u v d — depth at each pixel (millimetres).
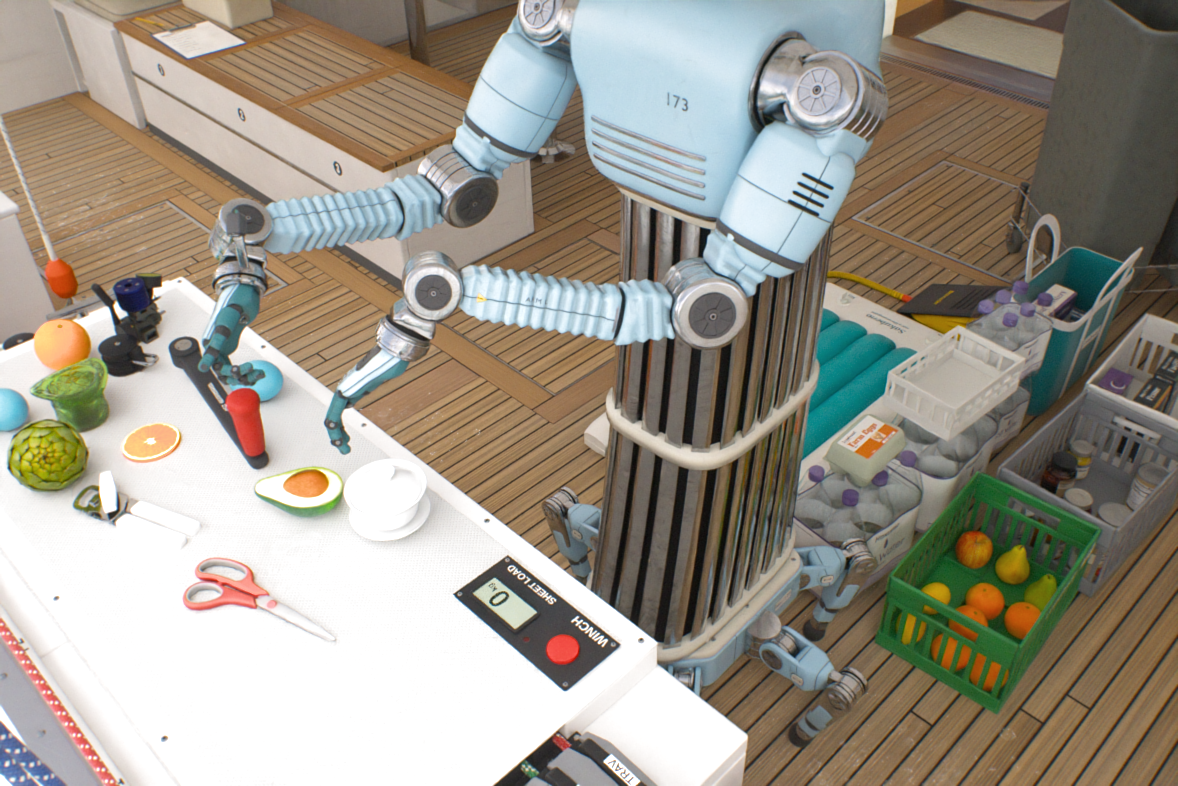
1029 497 2245
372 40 4813
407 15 4219
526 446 2704
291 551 1291
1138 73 2615
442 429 2761
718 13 1216
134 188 3832
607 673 1146
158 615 1215
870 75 1183
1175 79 2605
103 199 3769
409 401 2853
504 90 1433
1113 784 1950
